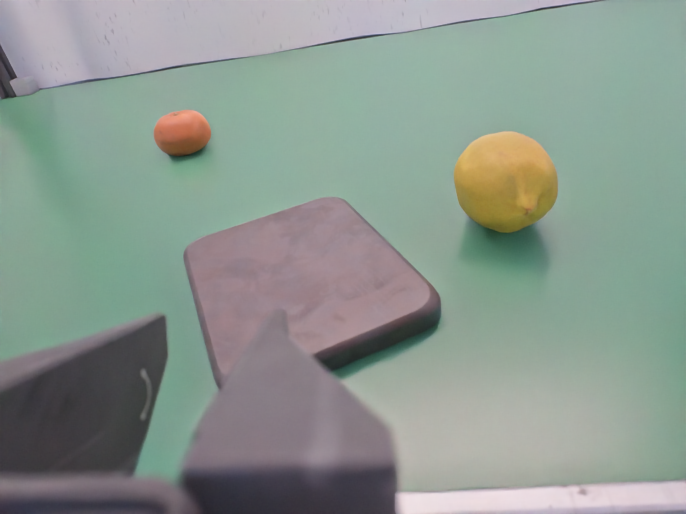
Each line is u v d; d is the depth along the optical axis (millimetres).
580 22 670
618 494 132
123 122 608
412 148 400
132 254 326
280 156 431
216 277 265
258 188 382
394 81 572
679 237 251
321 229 290
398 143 414
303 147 440
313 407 57
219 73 760
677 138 342
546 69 519
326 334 214
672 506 128
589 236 264
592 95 436
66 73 883
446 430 180
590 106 416
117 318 269
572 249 257
